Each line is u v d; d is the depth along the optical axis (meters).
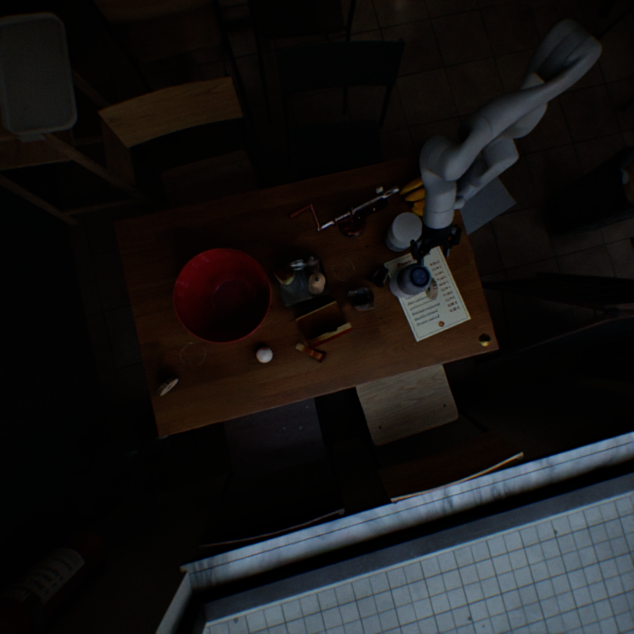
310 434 1.339
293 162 1.894
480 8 2.025
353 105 1.937
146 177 1.848
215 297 1.064
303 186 1.113
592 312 1.909
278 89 1.924
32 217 1.581
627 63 2.042
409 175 1.133
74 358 1.617
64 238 1.762
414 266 0.984
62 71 1.104
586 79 2.021
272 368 1.062
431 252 1.115
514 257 1.912
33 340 1.404
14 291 1.373
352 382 1.071
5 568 1.074
